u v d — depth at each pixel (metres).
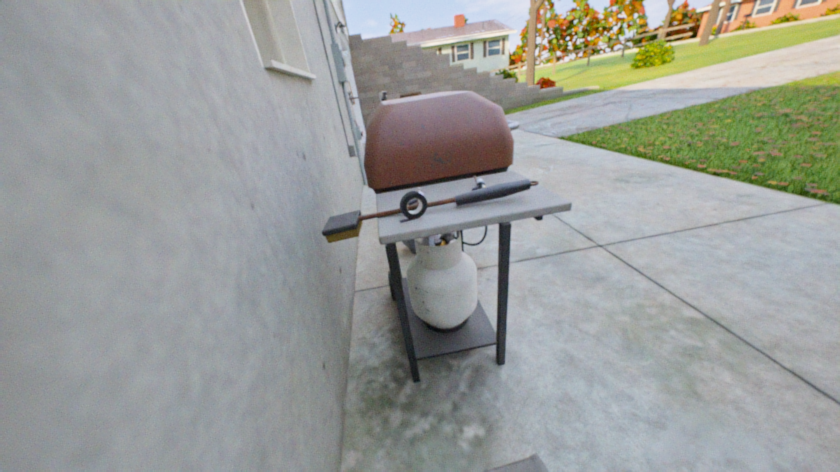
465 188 0.720
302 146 1.226
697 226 1.947
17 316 0.241
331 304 1.226
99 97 0.349
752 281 1.445
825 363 1.048
